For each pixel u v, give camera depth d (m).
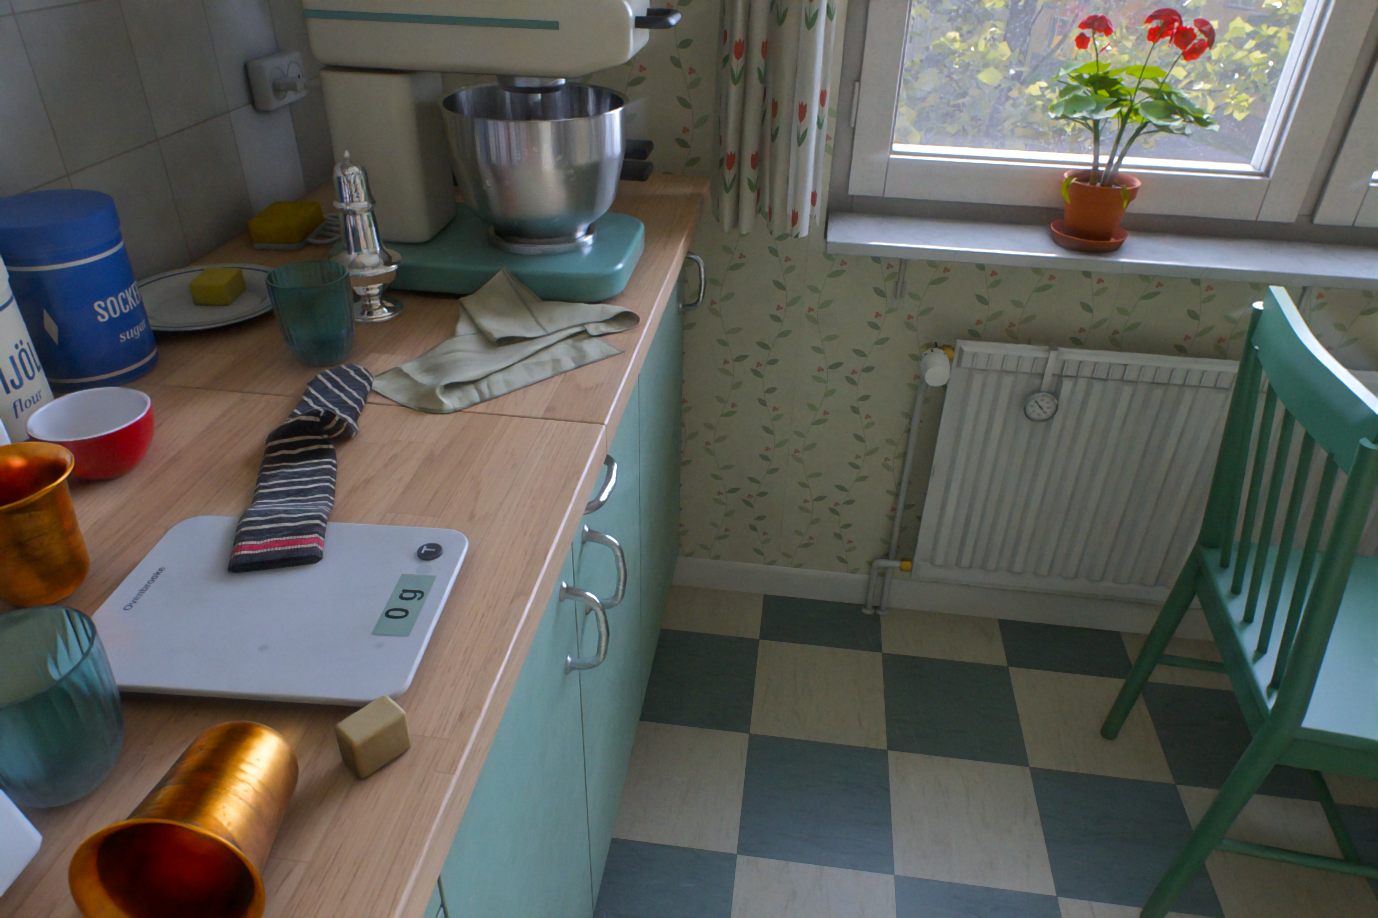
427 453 0.804
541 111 1.065
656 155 1.561
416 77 1.036
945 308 1.638
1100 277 1.574
